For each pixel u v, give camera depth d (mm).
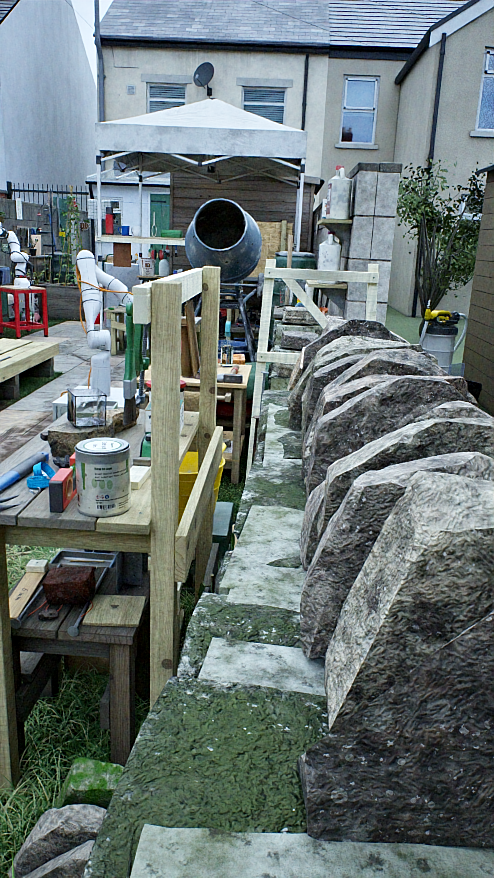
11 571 2462
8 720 1432
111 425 1680
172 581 1318
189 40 14324
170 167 8373
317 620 611
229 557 883
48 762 1557
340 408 881
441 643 504
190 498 1476
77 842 1208
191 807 467
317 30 14678
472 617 497
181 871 422
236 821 459
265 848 441
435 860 434
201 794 476
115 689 1481
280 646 662
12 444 3913
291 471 1164
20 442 3957
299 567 822
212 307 1914
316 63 14556
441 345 5321
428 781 433
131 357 1233
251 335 5696
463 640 407
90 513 1273
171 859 430
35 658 1598
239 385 3286
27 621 1465
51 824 1214
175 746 520
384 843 445
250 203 8627
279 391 1775
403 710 421
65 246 12759
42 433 1736
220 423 4028
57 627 1449
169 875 419
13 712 1458
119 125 6396
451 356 5388
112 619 1467
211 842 444
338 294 3904
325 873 424
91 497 1264
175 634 1383
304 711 571
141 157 8322
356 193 3601
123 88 14869
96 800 1277
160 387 1212
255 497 1035
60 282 10796
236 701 574
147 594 1598
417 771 431
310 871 425
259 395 3192
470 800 435
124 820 457
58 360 6553
